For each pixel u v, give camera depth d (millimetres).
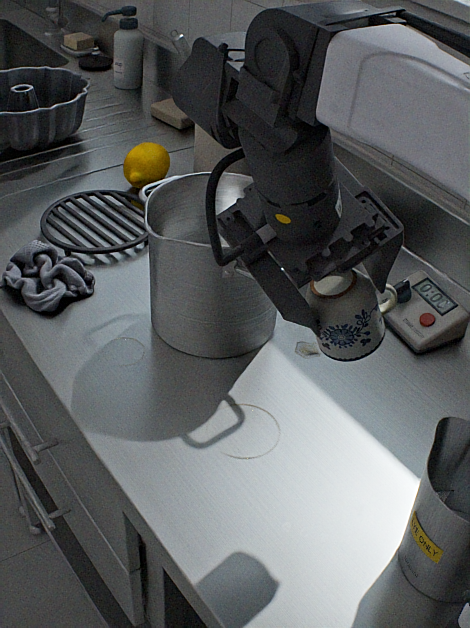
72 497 947
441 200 1013
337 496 717
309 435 781
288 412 806
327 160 449
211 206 506
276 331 916
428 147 344
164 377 838
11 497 1700
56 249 975
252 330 857
